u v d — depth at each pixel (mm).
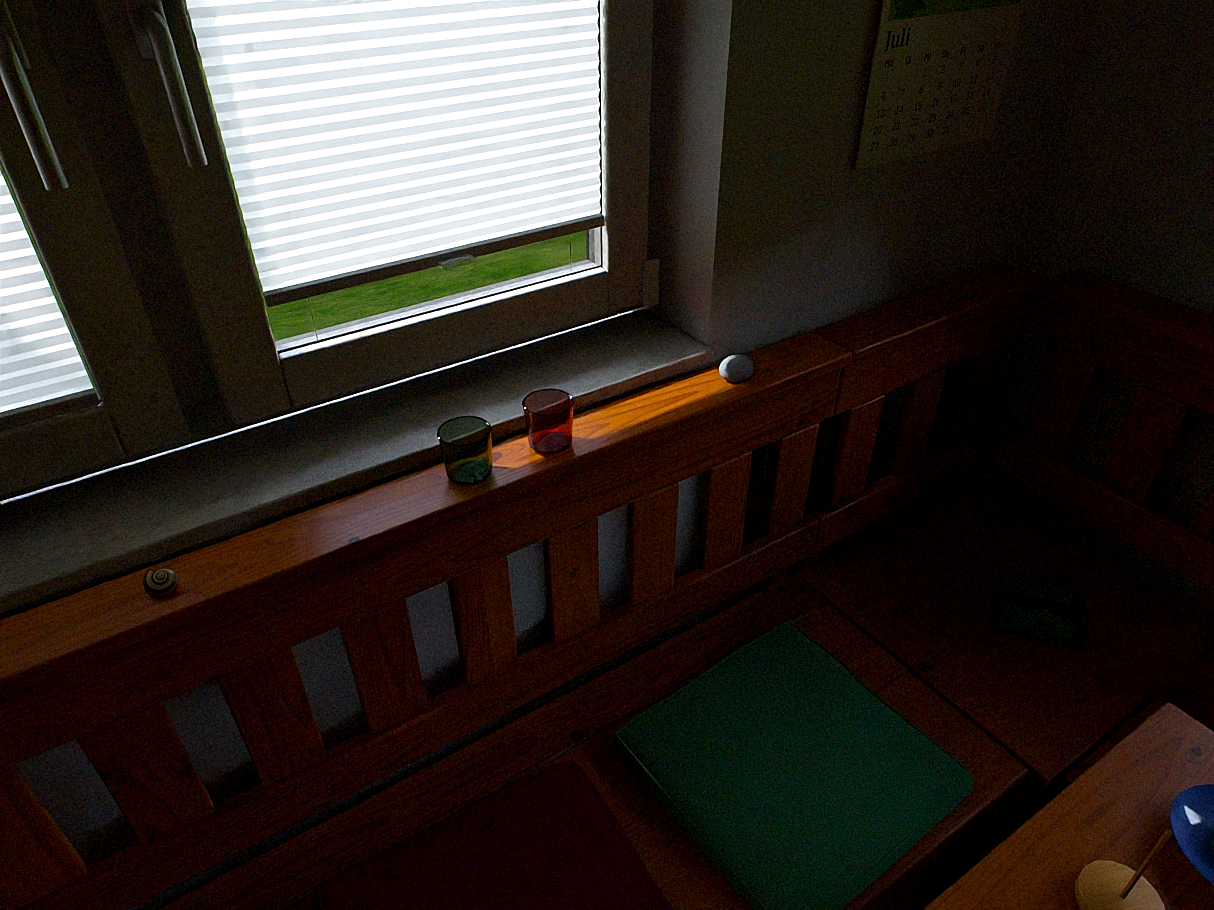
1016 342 1627
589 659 1228
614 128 1041
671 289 1220
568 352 1175
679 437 1109
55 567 823
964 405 1509
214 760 1061
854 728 1202
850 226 1236
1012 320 1451
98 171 809
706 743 1180
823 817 1092
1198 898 748
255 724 945
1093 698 1279
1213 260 1294
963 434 1562
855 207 1221
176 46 749
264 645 896
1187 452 1422
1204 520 1344
